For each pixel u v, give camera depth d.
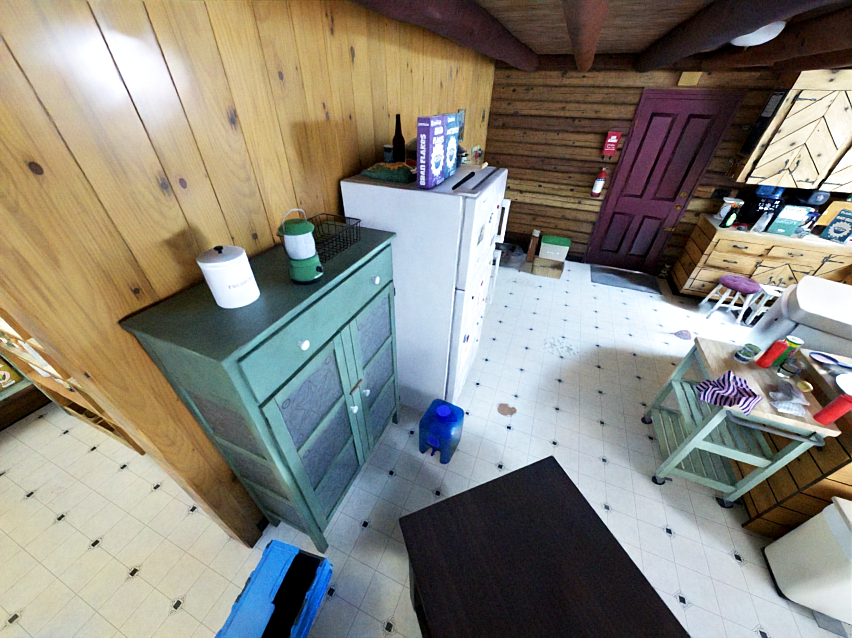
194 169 0.984
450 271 1.612
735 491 1.814
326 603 1.535
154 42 0.819
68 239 0.762
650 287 4.121
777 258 3.303
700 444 1.737
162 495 1.923
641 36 2.360
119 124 0.796
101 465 2.067
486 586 0.885
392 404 2.112
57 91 0.689
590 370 2.866
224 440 1.199
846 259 3.084
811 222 3.352
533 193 4.415
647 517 1.876
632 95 3.468
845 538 1.341
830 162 2.949
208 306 0.957
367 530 1.792
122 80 0.784
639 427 2.384
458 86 2.854
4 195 0.657
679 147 3.552
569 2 0.884
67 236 0.759
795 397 1.531
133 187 0.854
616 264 4.497
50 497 1.902
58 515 1.823
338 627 1.467
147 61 0.816
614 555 0.951
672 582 1.627
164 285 0.987
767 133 3.000
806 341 2.016
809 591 1.466
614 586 0.891
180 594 1.551
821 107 2.774
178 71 0.883
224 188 1.087
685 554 1.728
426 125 1.296
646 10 1.638
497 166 4.399
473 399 2.570
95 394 0.952
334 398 1.360
